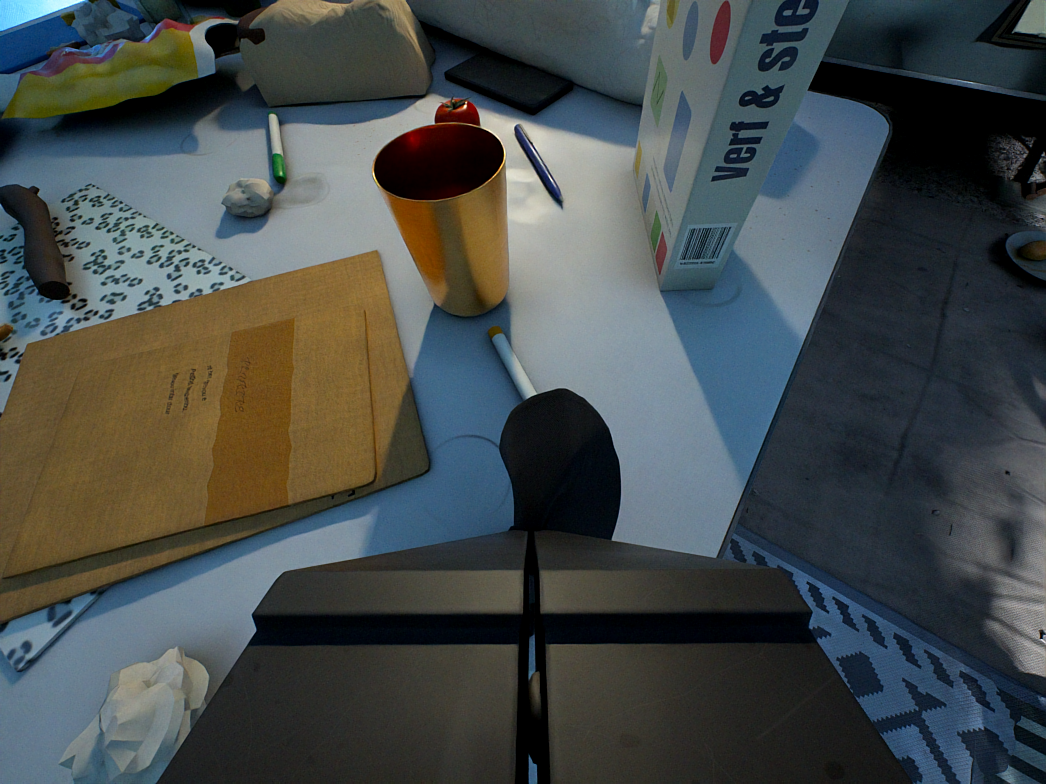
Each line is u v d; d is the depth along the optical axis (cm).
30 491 26.3
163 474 26.0
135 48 46.5
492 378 29.7
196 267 37.0
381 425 27.7
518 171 42.3
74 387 29.8
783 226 36.2
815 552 84.7
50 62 50.2
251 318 32.9
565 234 37.1
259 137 48.3
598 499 16.5
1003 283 118.0
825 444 96.5
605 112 47.2
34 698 21.2
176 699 18.5
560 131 45.7
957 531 85.6
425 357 31.0
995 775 66.5
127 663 21.8
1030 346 107.2
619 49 44.4
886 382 103.7
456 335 31.9
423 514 25.0
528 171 42.2
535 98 47.8
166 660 19.7
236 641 22.1
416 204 22.4
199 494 25.2
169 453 26.7
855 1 111.6
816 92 47.1
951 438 95.5
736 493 24.7
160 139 49.2
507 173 42.2
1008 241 122.2
